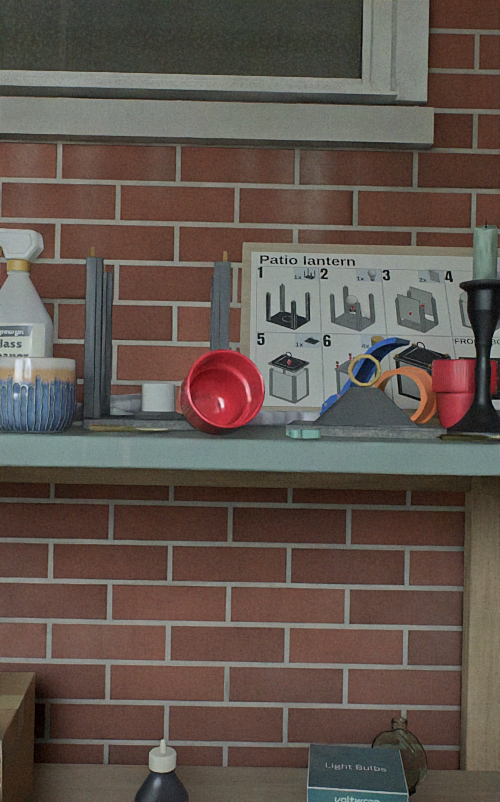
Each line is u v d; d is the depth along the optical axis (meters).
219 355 0.818
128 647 1.386
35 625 1.385
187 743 1.387
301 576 1.389
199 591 1.387
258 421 1.049
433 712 1.391
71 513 1.386
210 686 1.387
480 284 0.928
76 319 1.386
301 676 1.389
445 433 0.851
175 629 1.387
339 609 1.390
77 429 0.887
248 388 0.846
